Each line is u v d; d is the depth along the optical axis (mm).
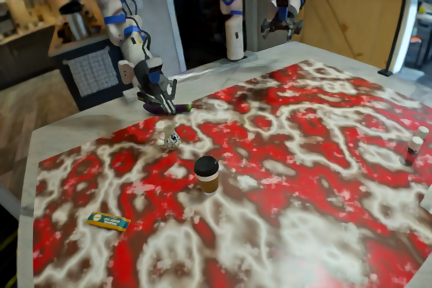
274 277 441
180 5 5637
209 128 855
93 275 476
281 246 489
